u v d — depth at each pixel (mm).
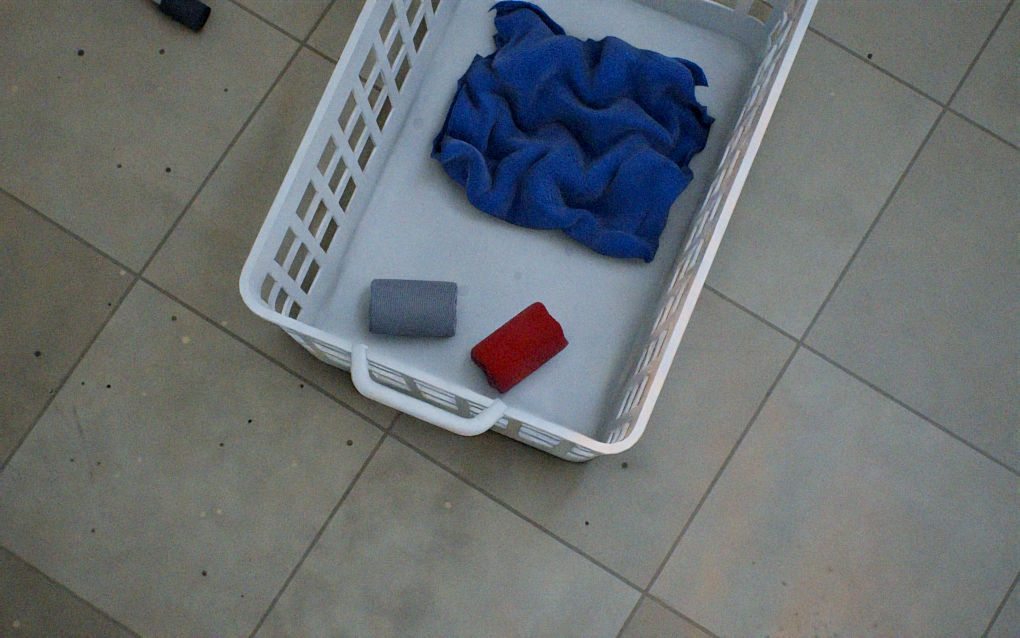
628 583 2200
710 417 2245
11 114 2321
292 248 2105
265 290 2274
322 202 2300
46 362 2252
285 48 2344
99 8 2354
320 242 2289
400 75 2338
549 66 2262
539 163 2247
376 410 2243
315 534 2209
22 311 2266
